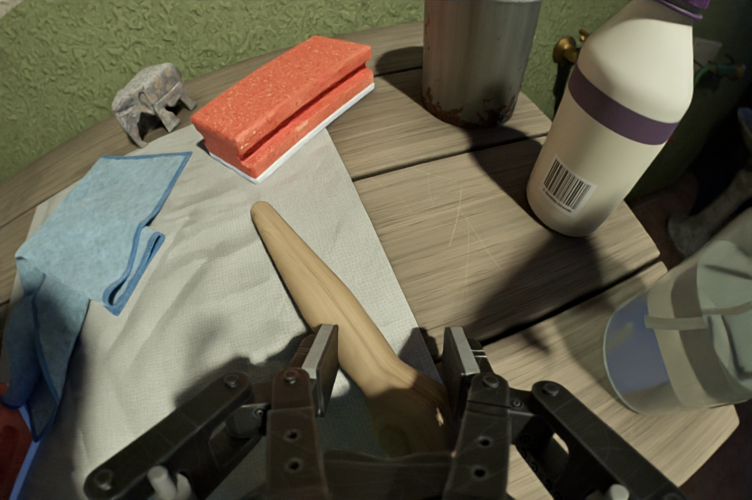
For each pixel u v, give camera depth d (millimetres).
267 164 221
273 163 226
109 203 226
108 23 256
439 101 234
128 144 290
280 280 184
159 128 295
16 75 238
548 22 409
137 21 271
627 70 91
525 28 165
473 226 192
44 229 191
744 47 466
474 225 193
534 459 75
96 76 300
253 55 366
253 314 174
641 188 1119
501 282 171
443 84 218
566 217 166
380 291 174
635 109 97
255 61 346
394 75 292
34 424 133
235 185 229
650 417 118
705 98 662
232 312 175
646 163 117
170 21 289
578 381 137
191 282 188
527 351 149
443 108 236
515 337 154
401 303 169
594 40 102
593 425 62
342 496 53
